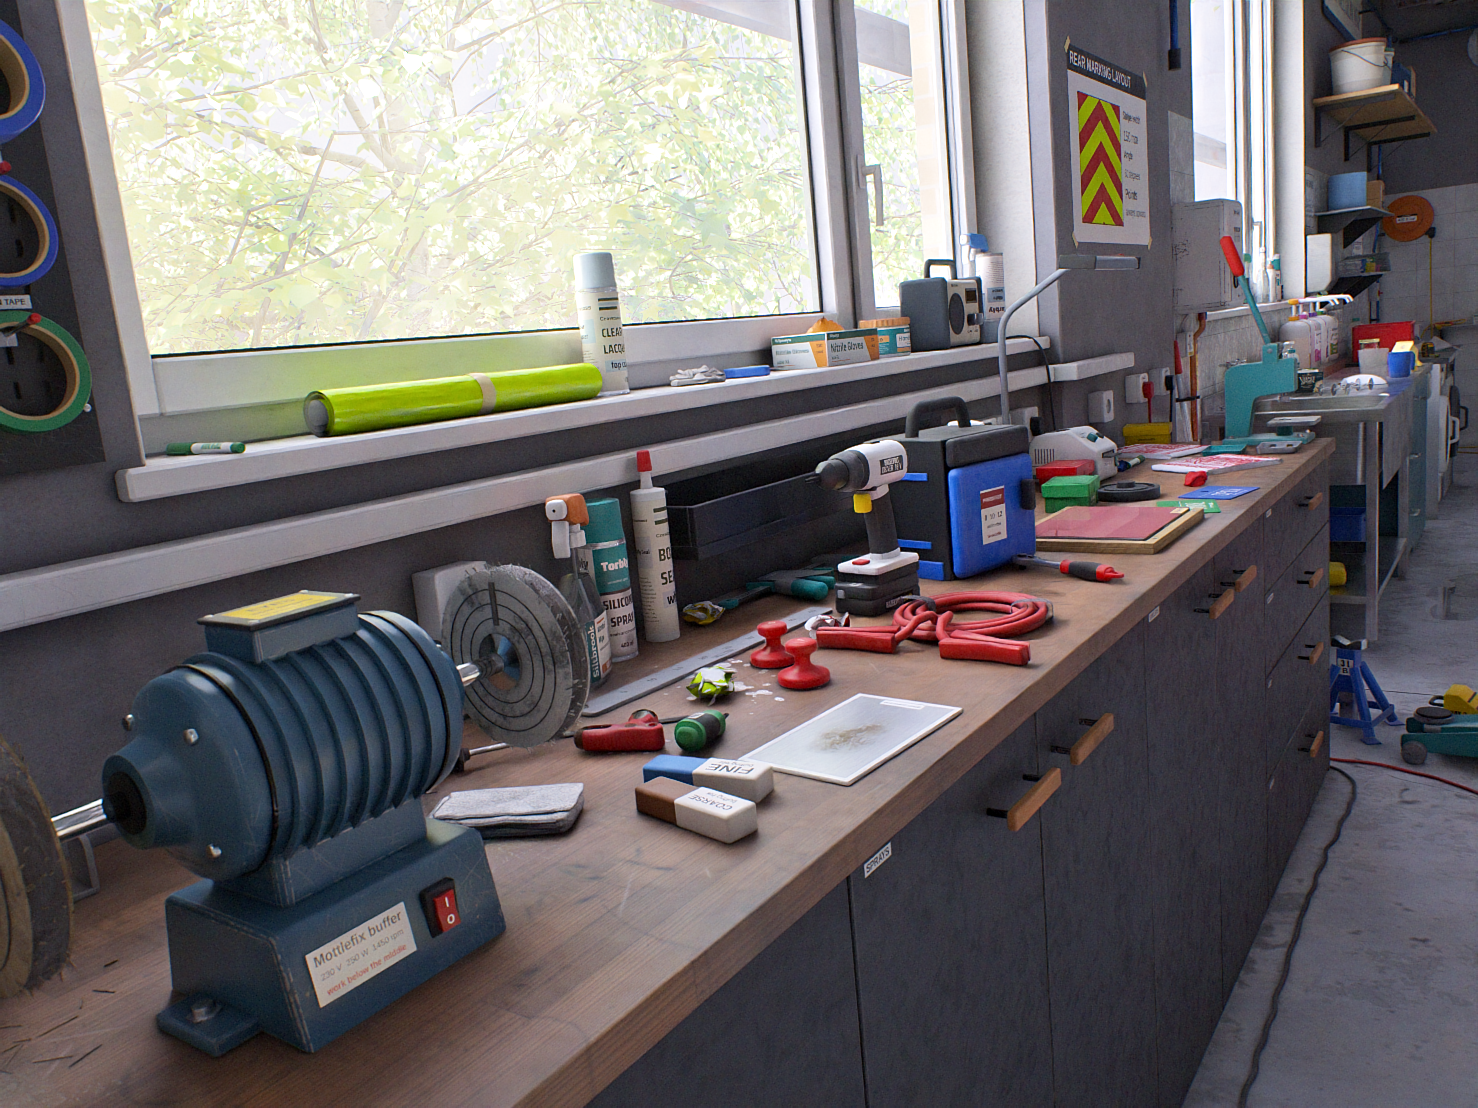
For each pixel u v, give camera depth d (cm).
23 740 100.5
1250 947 236.6
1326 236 616.0
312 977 70.1
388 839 78.6
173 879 96.5
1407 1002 215.9
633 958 76.8
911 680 131.1
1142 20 346.9
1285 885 262.6
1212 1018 209.4
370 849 77.4
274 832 69.3
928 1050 109.8
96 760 105.6
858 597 162.1
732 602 171.4
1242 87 551.3
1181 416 419.3
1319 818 294.0
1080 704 144.0
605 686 140.5
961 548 176.3
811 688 131.4
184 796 67.7
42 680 101.6
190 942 75.1
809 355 213.7
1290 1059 203.1
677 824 97.1
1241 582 202.4
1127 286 341.4
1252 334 517.1
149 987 79.2
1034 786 122.9
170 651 111.1
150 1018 75.2
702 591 181.6
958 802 114.1
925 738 112.3
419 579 133.7
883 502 164.2
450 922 77.8
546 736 91.8
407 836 79.9
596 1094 68.3
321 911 71.9
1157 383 360.4
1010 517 183.1
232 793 67.4
